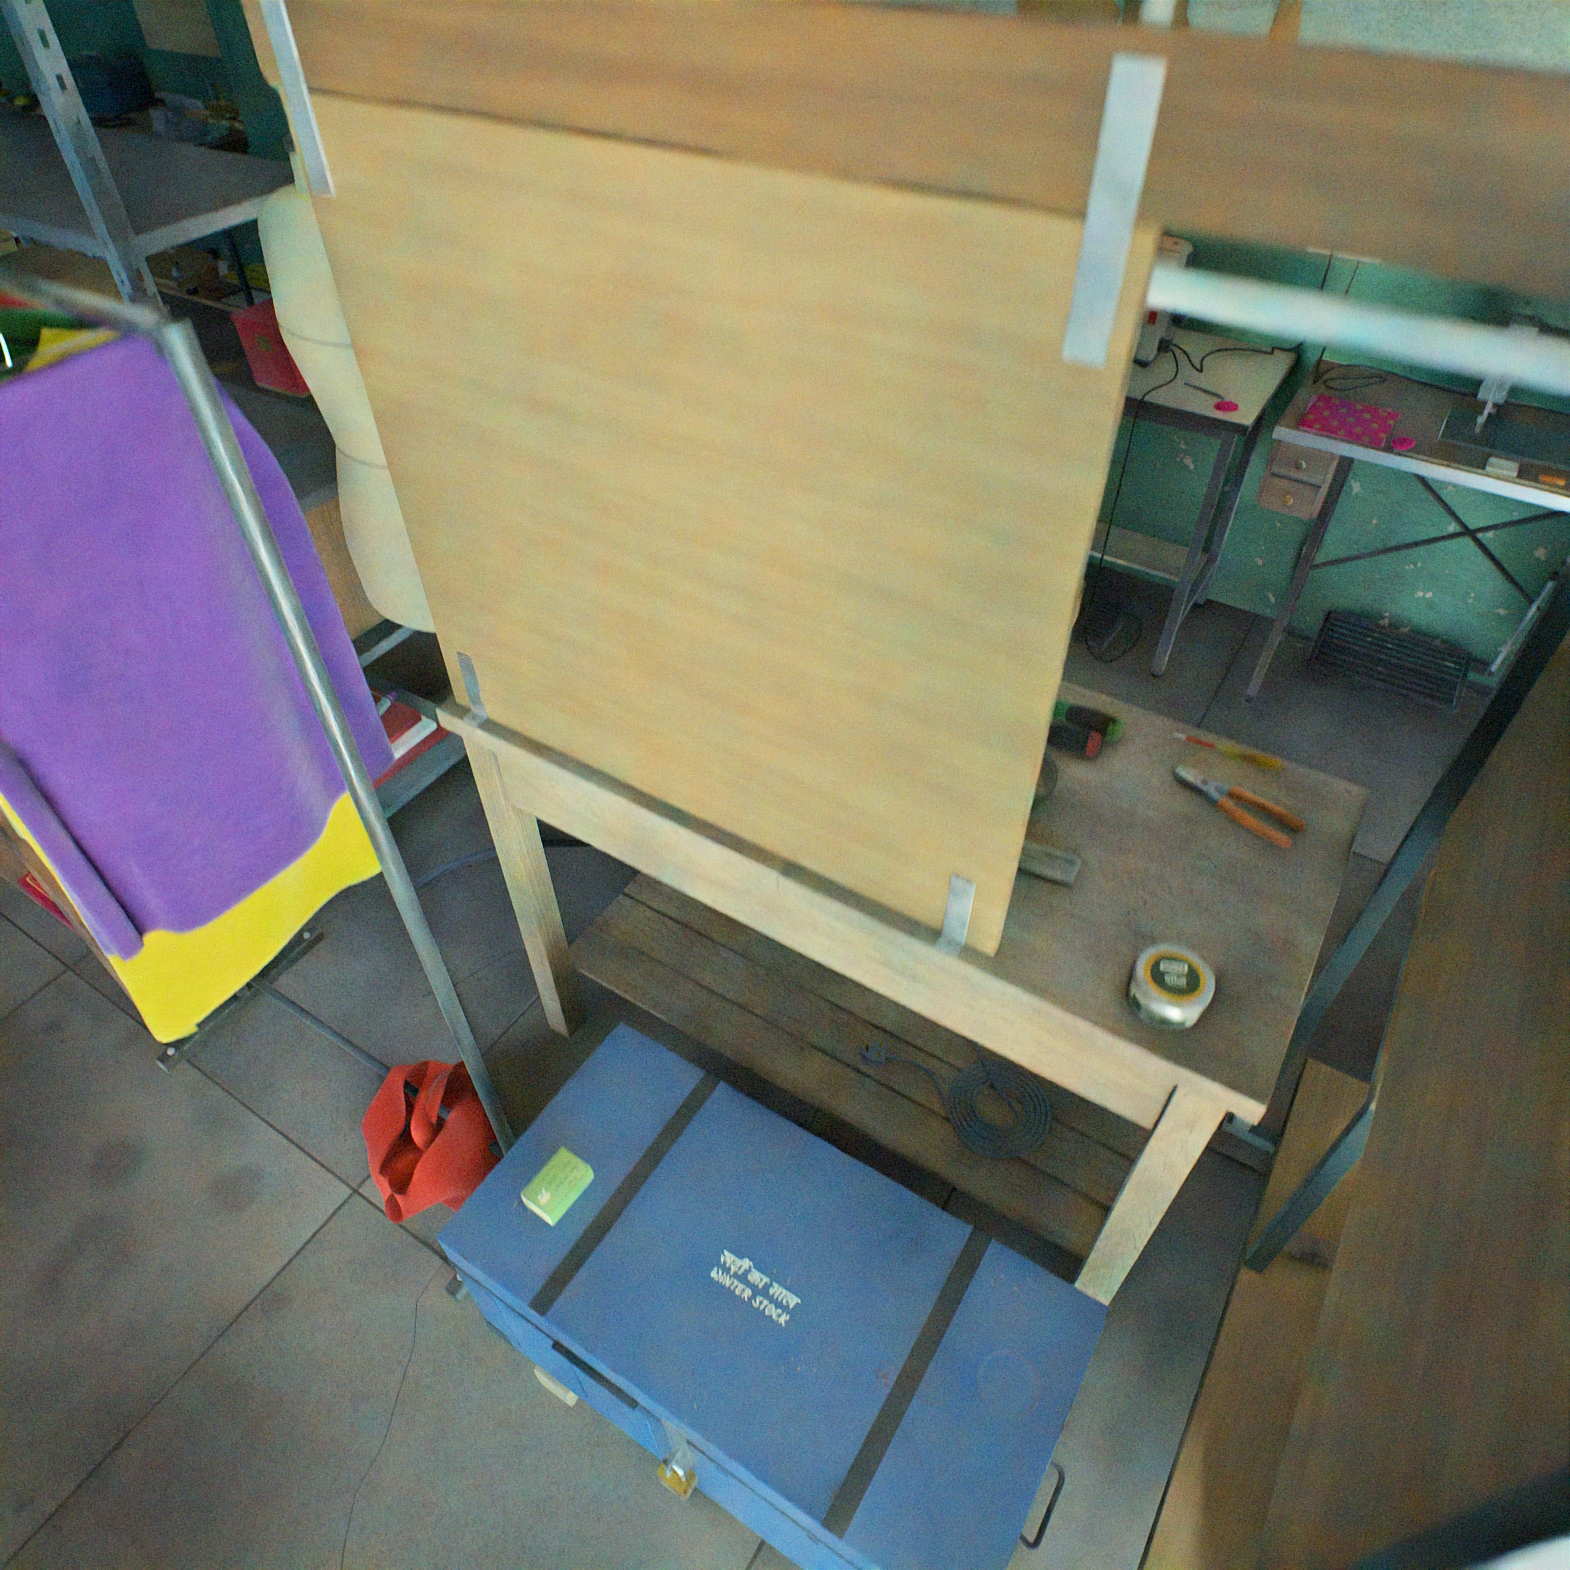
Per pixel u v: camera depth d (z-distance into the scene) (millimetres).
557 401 1046
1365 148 575
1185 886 1281
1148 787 1404
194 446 1156
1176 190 639
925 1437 1224
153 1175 1911
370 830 1161
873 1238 1391
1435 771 2630
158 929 1384
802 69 717
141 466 1115
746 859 1323
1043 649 906
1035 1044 1258
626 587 1165
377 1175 1772
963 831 1105
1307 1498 740
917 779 1095
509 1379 1665
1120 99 622
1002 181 691
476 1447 1597
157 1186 1896
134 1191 1890
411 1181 1829
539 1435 1608
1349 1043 2081
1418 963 1147
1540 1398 488
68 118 1393
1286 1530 753
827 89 717
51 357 1105
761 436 933
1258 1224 1560
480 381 1090
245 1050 2097
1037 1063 1280
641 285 904
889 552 933
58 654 1107
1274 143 597
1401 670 2701
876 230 759
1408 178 573
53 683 1112
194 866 1352
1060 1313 1321
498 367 1063
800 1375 1273
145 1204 1872
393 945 2280
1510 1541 397
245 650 1299
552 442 1087
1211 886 1281
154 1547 1505
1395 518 2743
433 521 1292
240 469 860
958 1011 1305
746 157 788
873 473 891
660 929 2080
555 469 1110
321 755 1507
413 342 1110
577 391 1023
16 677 1087
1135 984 1139
